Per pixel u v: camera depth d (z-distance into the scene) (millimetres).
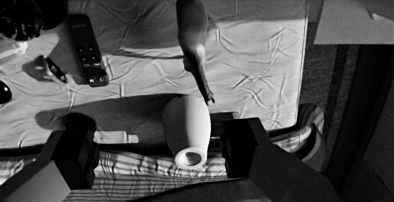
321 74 1265
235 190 713
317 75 1267
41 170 70
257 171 83
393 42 635
